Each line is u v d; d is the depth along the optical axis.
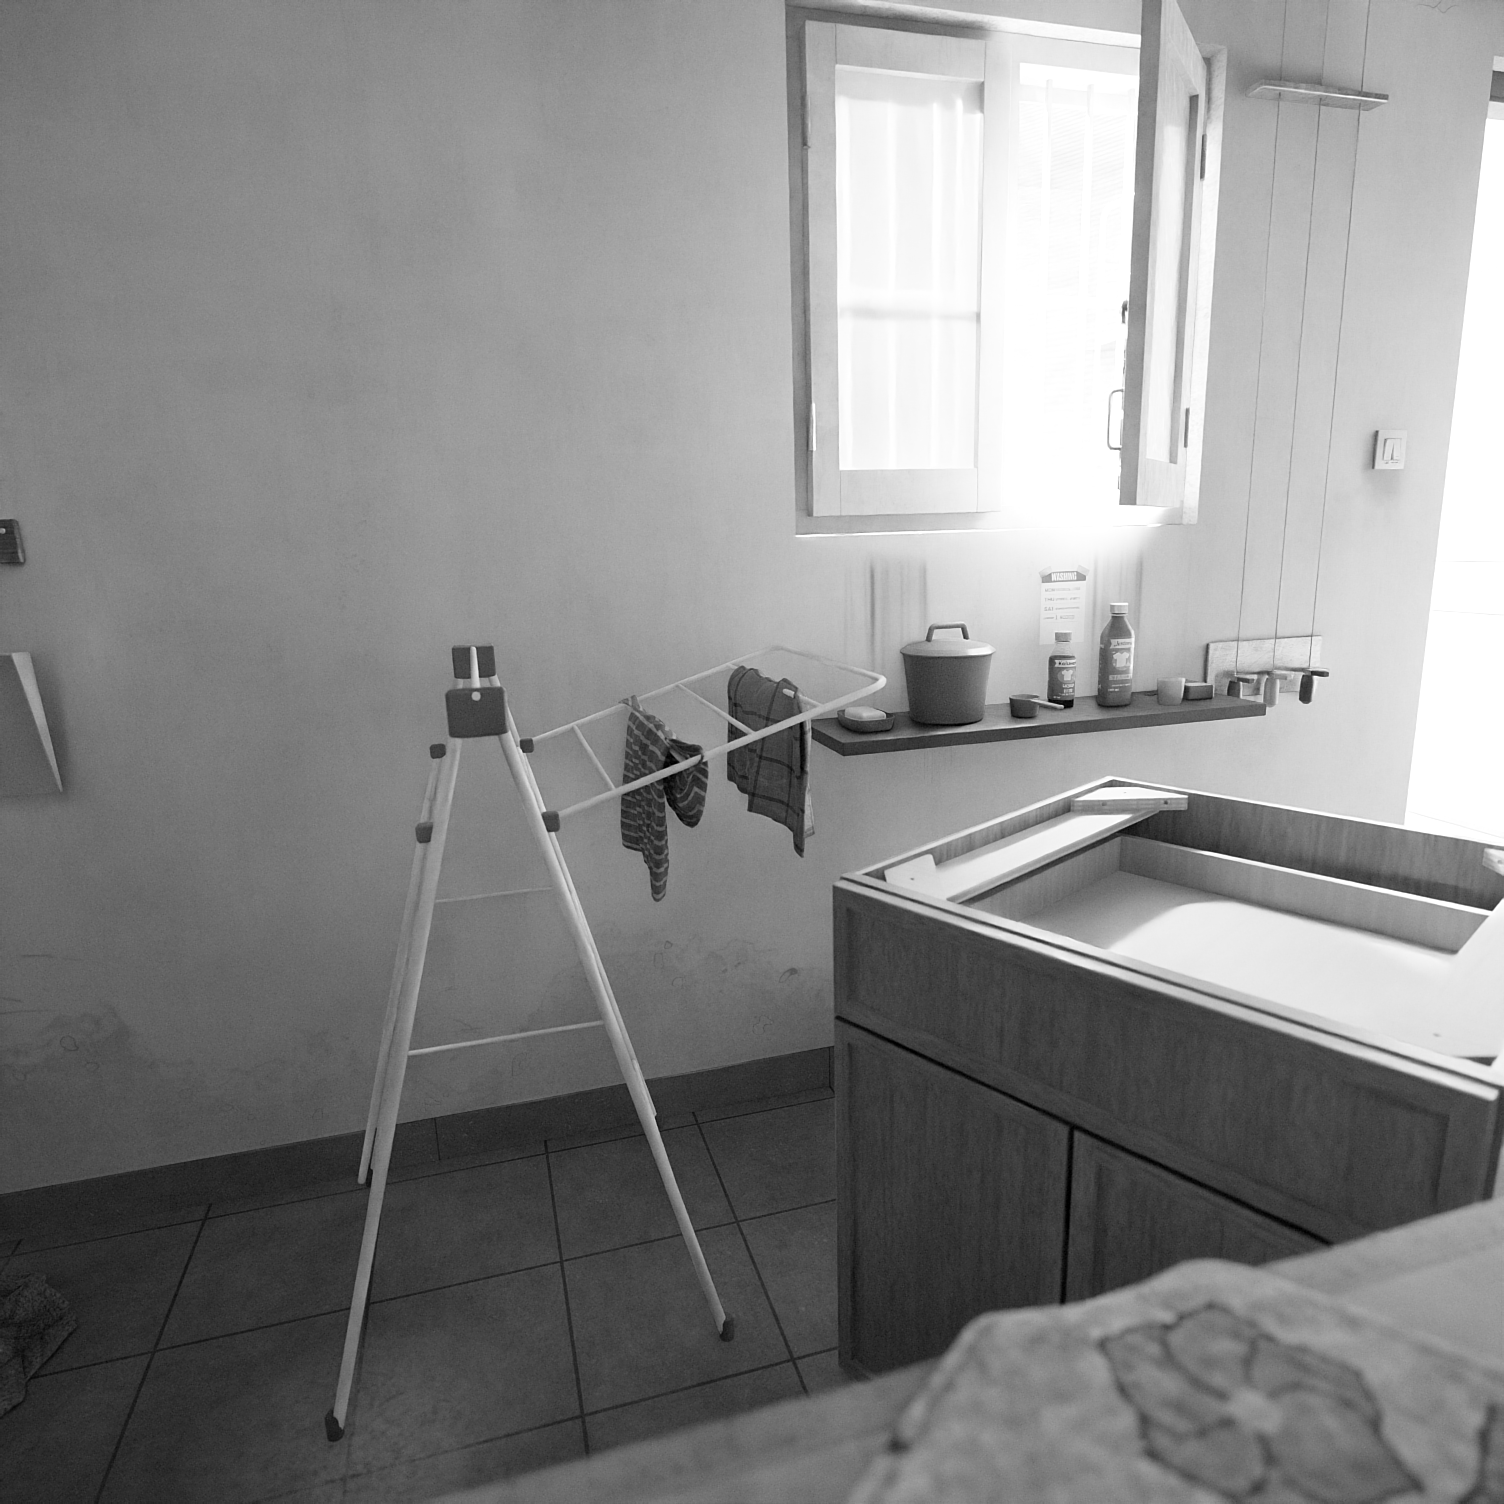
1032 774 2.048
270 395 1.519
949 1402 0.333
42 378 1.432
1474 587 3.056
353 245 1.509
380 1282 1.542
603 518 1.698
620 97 1.571
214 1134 1.725
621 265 1.623
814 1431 0.330
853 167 1.719
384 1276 1.554
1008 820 1.280
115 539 1.500
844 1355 1.195
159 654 1.548
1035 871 1.276
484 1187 1.764
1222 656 2.109
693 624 1.781
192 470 1.510
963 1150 1.001
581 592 1.713
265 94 1.438
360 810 1.683
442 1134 1.836
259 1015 1.705
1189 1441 0.316
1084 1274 0.903
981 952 0.930
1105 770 2.098
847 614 1.860
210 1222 1.692
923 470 1.853
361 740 1.660
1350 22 1.904
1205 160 1.877
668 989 1.915
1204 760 2.167
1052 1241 0.925
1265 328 1.989
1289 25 1.869
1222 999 0.780
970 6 1.695
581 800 1.789
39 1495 1.202
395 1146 1.815
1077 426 2.011
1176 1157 0.812
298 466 1.550
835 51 1.658
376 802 1.688
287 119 1.452
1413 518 2.194
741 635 1.810
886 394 1.819
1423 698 3.257
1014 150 1.811
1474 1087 0.649
